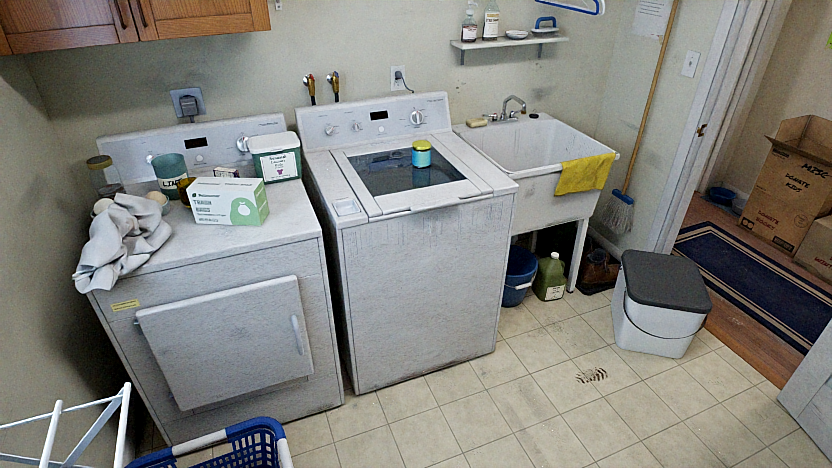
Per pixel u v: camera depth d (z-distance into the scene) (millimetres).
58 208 1598
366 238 1550
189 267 1339
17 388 1116
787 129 2771
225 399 1668
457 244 1722
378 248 1592
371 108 1970
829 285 2596
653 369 2108
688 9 2019
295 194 1618
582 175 2013
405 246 1633
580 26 2325
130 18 1347
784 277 2650
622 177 2617
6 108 1359
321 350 1719
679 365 2126
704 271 2700
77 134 1739
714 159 3350
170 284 1344
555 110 2548
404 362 1970
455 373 2097
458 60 2177
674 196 2309
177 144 1719
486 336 2092
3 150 1295
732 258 2807
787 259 2808
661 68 2221
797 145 2905
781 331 2289
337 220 1476
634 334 2136
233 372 1572
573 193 2092
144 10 1350
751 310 2420
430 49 2097
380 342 1847
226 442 1806
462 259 1774
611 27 2398
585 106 2613
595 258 2563
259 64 1860
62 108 1675
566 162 1956
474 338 2066
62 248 1563
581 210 2185
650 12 2207
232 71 1835
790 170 2719
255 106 1941
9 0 1220
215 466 1611
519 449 1787
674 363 2136
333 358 1765
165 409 1586
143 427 1854
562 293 2488
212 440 1569
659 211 2400
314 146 1913
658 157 2353
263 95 1930
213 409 1673
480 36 2154
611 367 2121
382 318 1779
